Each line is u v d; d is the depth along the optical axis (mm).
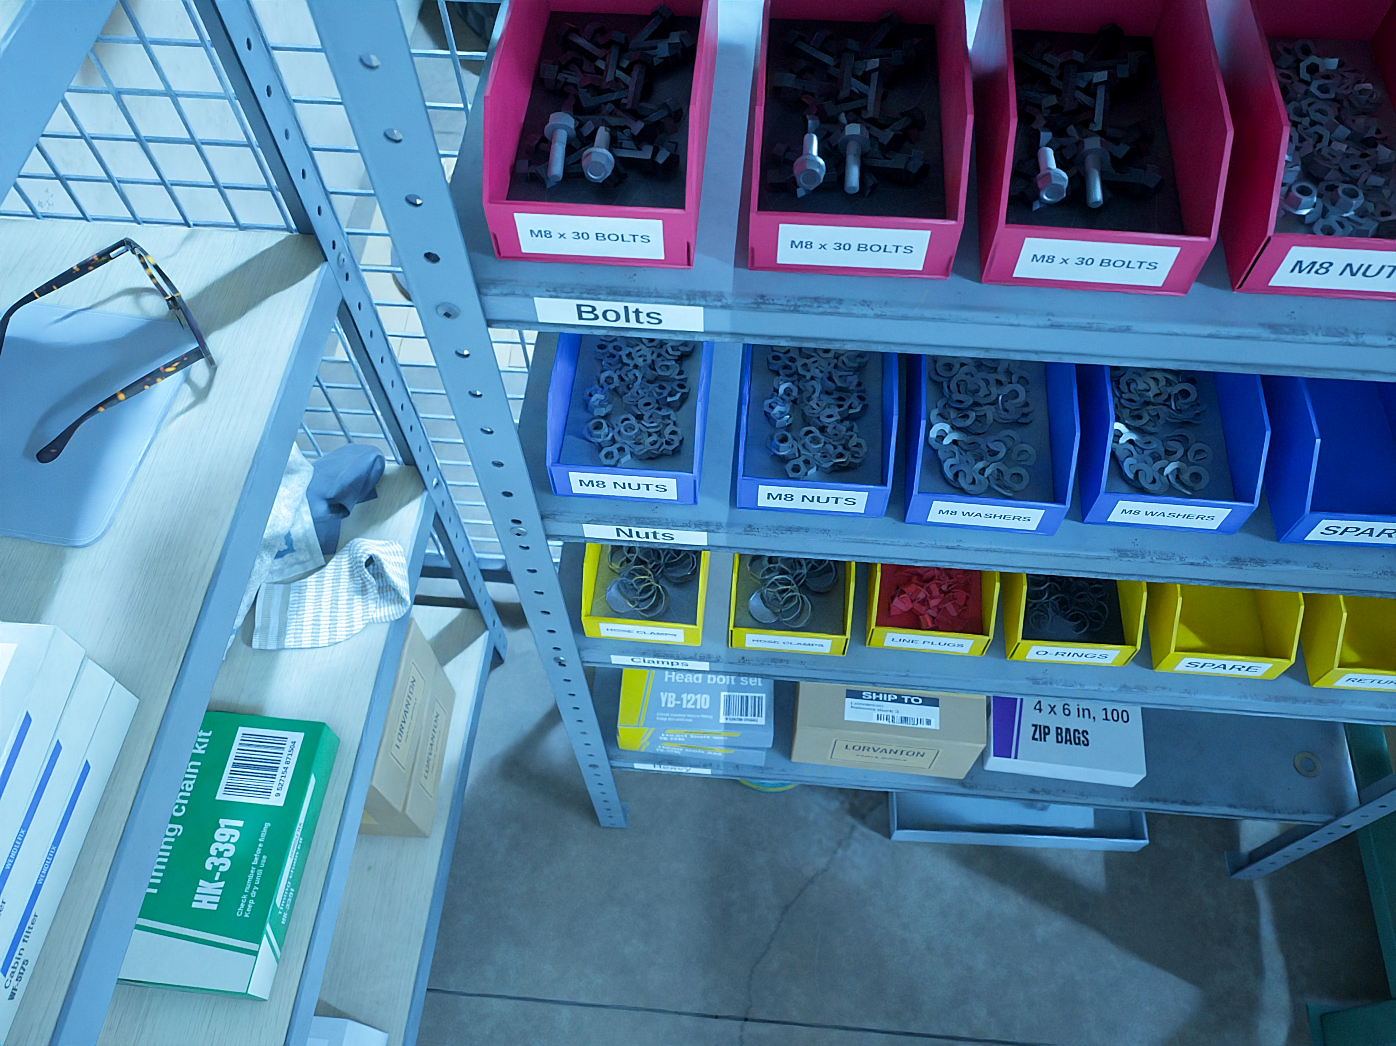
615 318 583
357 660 1111
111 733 681
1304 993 1404
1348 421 808
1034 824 1514
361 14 429
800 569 993
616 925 1454
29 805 608
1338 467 788
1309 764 1250
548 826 1522
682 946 1440
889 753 1193
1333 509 770
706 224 590
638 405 790
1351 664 967
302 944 973
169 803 708
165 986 919
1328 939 1437
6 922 598
